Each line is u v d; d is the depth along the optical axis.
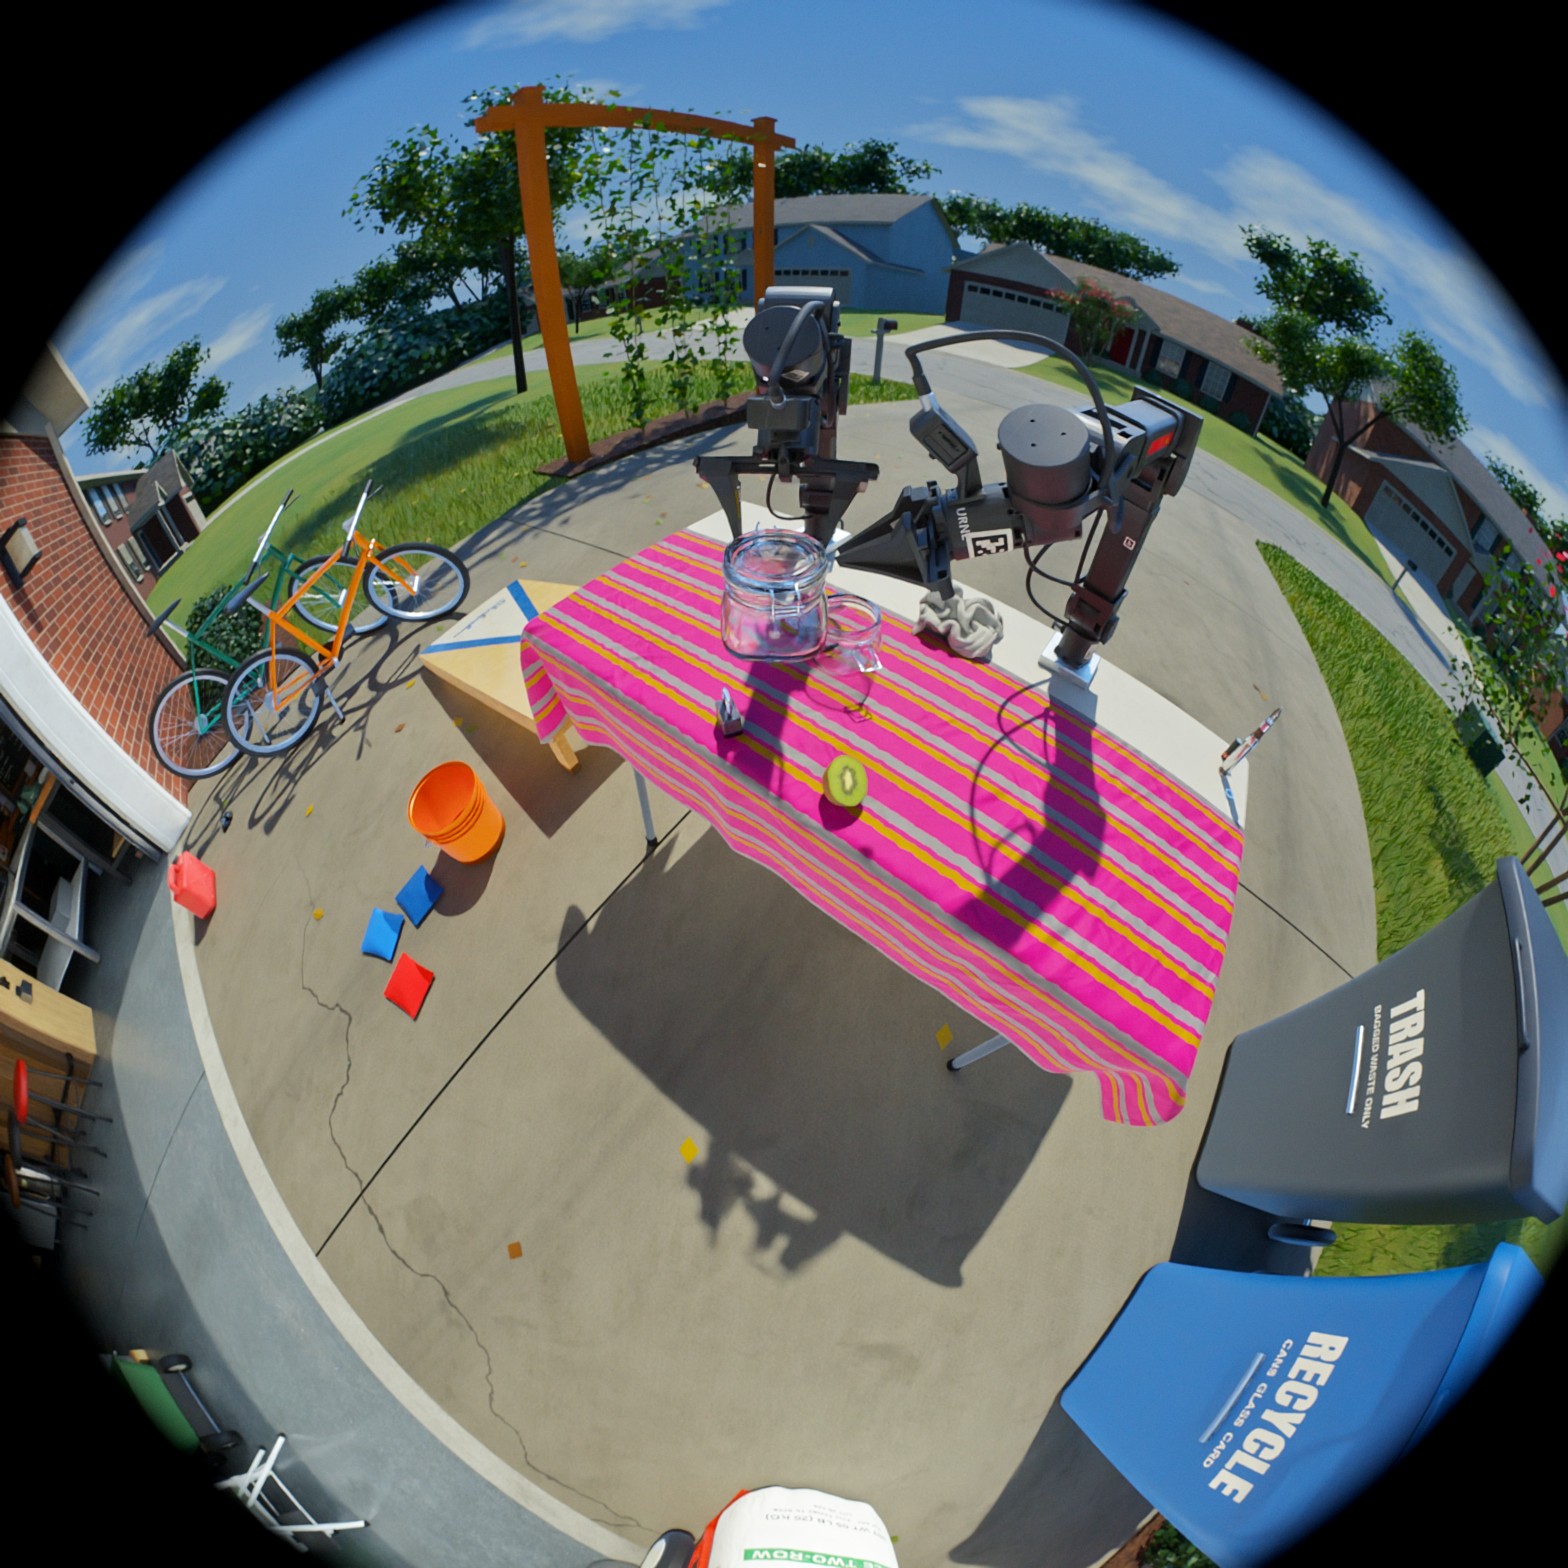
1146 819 0.589
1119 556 0.516
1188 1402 0.268
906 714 0.671
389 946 1.166
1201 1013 0.446
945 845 0.567
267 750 1.449
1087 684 0.704
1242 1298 0.395
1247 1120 0.775
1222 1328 0.372
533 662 0.842
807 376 0.314
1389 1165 0.284
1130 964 0.486
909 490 0.353
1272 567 3.994
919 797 0.600
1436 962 0.387
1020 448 0.244
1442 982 0.352
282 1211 0.660
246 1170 0.687
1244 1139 0.743
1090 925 0.513
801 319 0.235
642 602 0.805
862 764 0.625
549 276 1.795
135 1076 0.648
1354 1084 0.484
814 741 0.642
